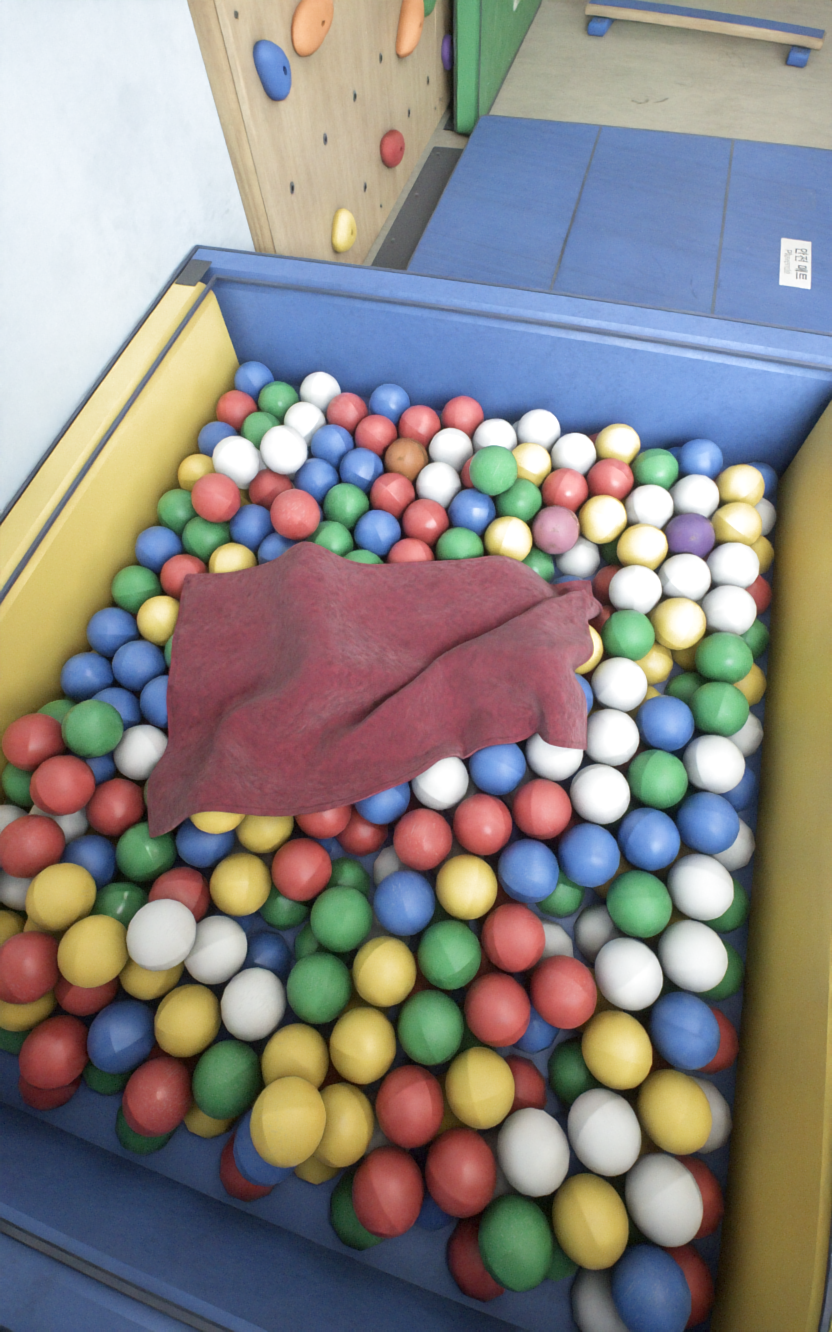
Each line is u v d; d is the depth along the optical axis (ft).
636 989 2.198
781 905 2.323
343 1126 2.067
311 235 4.686
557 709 2.529
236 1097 2.142
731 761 2.525
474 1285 2.017
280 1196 2.253
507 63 7.312
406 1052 2.219
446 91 6.797
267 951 2.512
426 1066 2.336
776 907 2.357
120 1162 2.284
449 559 3.101
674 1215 1.905
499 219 5.670
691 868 2.377
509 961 2.290
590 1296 2.004
